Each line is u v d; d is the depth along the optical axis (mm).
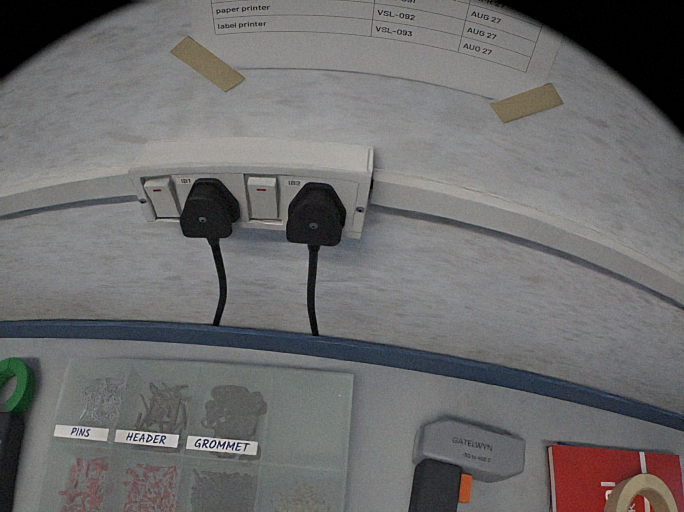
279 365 433
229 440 366
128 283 439
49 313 504
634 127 158
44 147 233
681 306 307
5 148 222
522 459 373
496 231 305
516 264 338
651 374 445
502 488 410
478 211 271
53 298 468
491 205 262
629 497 362
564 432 427
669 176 180
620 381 484
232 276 421
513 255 328
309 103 215
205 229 274
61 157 249
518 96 174
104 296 466
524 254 322
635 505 385
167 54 169
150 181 250
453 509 367
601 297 344
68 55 151
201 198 244
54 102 190
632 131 162
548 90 161
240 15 143
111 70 174
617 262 274
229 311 488
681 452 429
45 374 426
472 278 372
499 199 266
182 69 184
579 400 430
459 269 364
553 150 208
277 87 202
